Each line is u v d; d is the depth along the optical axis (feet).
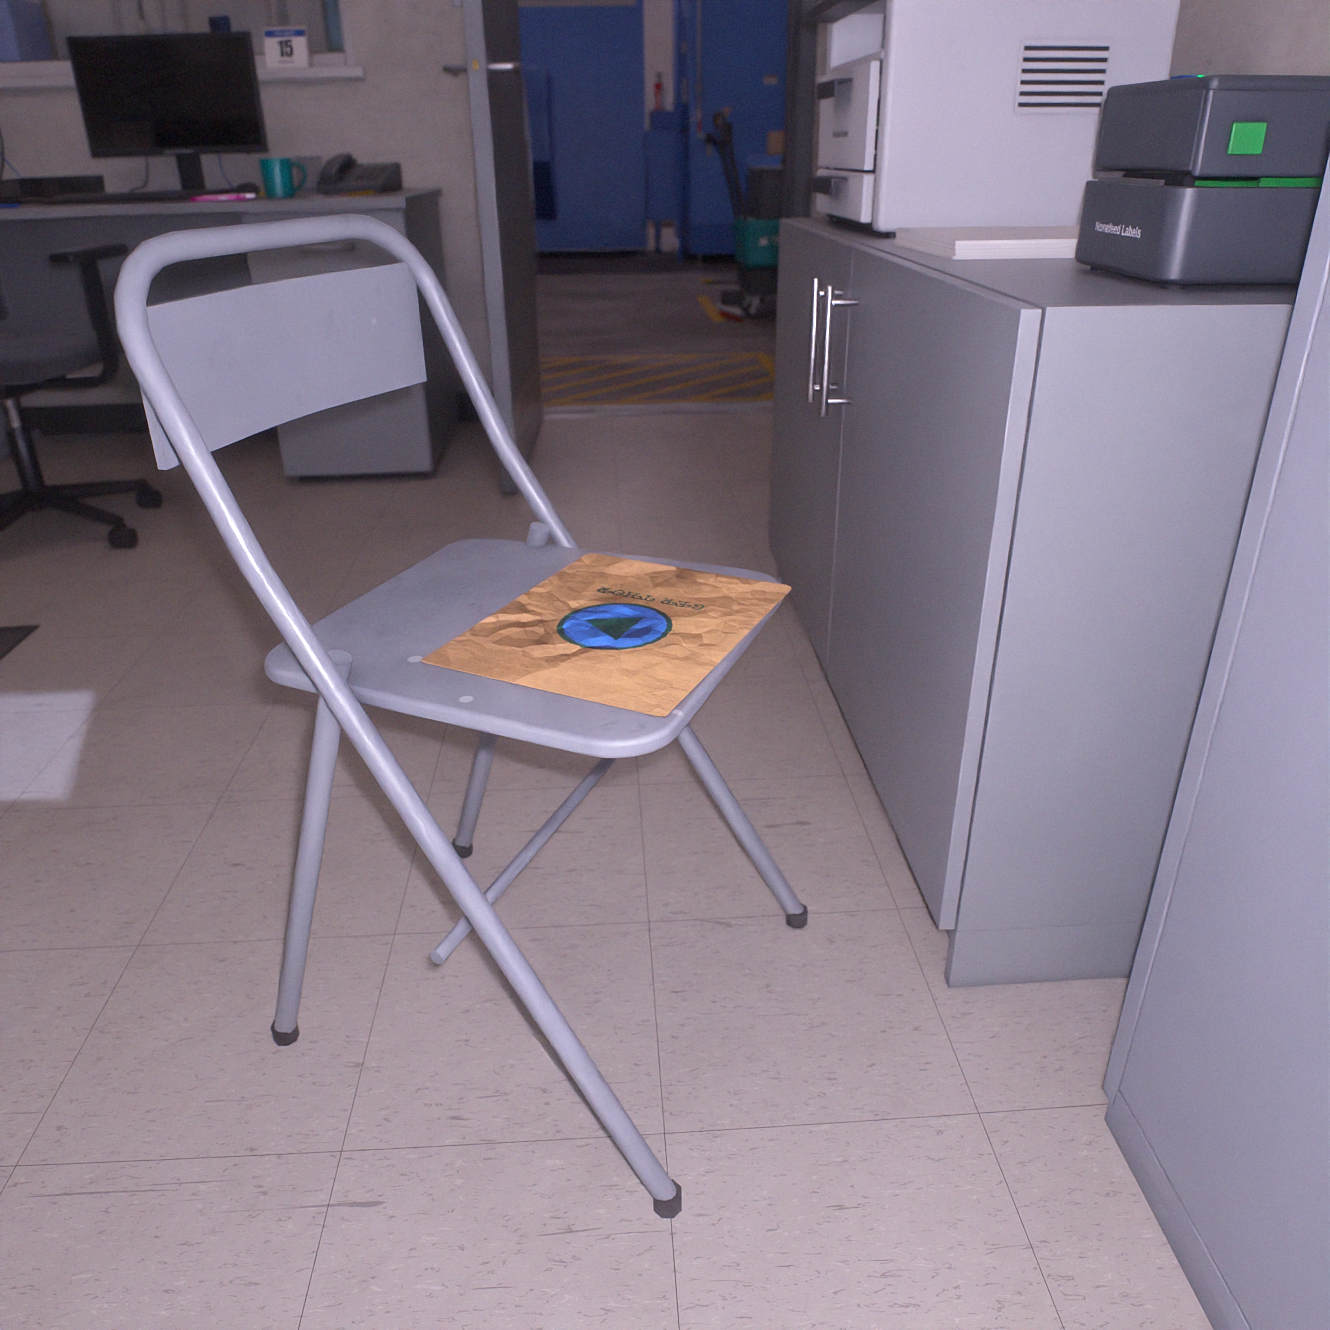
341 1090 3.399
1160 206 2.942
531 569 3.479
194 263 10.270
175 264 10.263
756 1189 3.055
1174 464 2.927
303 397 3.161
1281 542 2.240
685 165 27.400
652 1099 3.354
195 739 5.461
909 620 3.864
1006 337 2.825
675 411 12.001
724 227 26.721
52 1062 3.509
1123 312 2.730
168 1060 3.517
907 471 3.811
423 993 3.792
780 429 6.503
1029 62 4.436
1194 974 2.651
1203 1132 2.627
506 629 3.038
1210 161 2.816
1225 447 2.913
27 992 3.808
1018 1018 3.639
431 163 10.559
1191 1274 2.748
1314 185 2.982
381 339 3.401
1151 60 4.468
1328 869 2.126
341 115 10.313
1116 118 3.243
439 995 3.782
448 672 2.804
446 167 10.584
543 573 3.445
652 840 4.614
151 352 2.466
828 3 4.857
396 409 9.299
